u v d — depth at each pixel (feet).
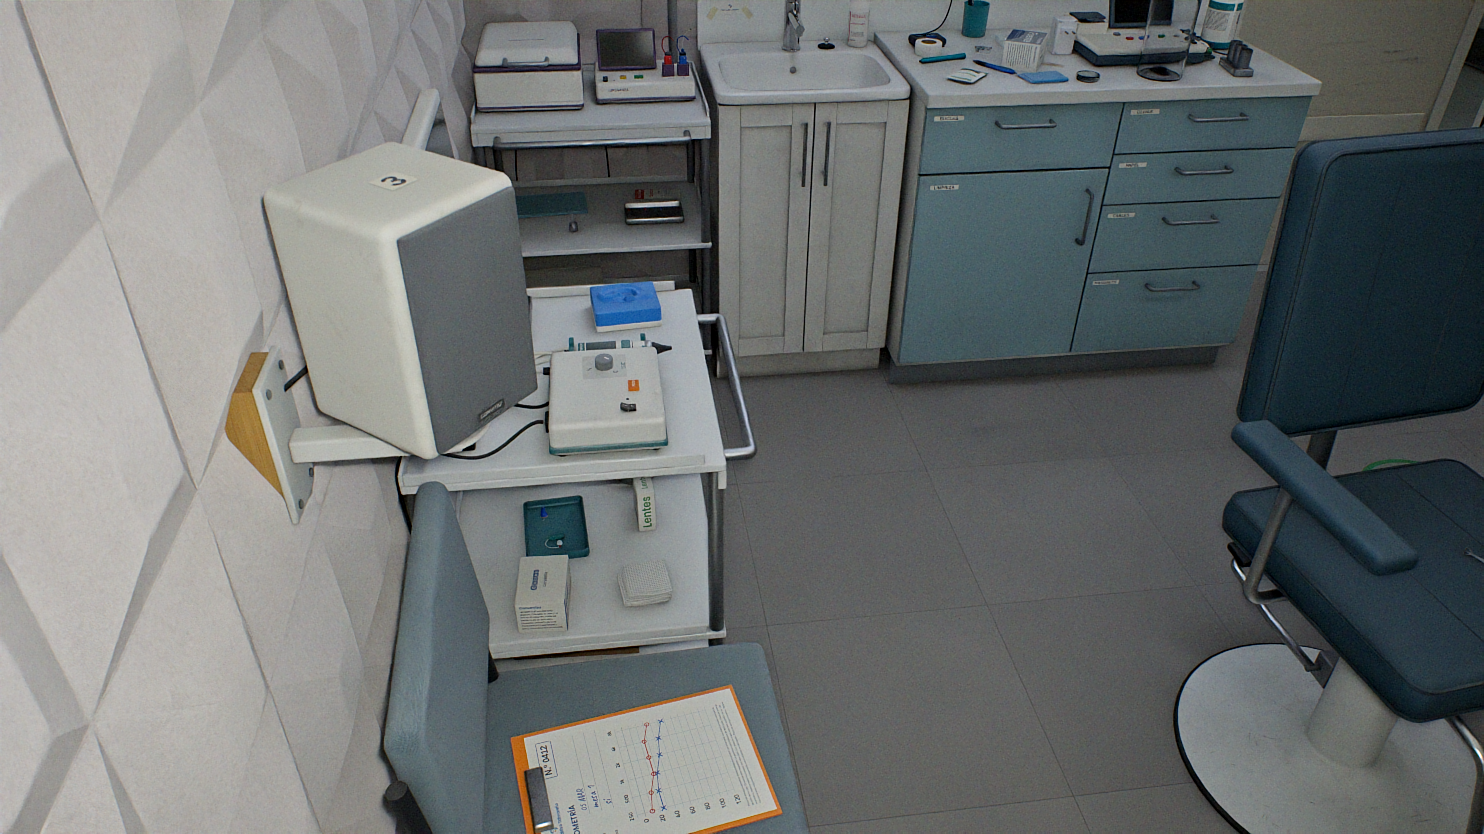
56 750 2.021
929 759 6.664
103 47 2.456
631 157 10.349
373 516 4.575
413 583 3.880
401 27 6.345
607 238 9.240
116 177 2.559
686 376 5.418
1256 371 5.824
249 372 3.238
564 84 8.568
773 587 7.909
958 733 6.833
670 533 6.059
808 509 8.661
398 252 2.757
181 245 2.812
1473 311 5.823
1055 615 7.714
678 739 4.806
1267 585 8.005
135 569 2.378
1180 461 9.274
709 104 9.245
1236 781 6.491
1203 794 6.470
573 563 5.842
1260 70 9.032
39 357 2.159
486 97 8.540
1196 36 9.844
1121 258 9.536
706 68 9.115
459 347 3.040
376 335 2.943
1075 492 8.895
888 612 7.714
